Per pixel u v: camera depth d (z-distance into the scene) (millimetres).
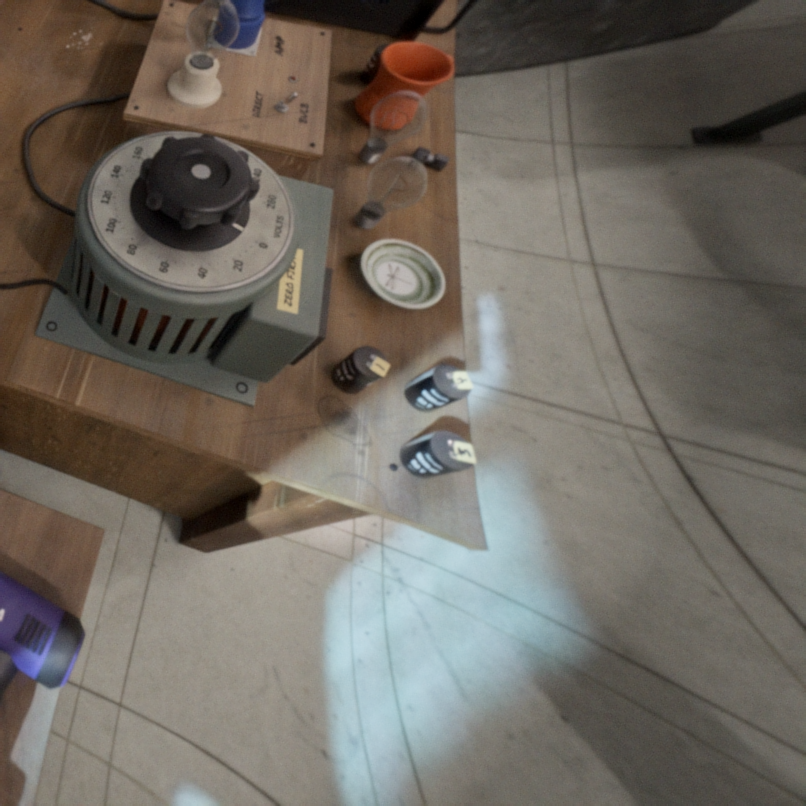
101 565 1247
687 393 1460
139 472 1024
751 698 1205
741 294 1596
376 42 899
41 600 479
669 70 2019
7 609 462
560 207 1755
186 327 549
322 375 604
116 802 1054
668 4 1974
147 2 961
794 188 1757
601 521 1308
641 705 1177
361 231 703
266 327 497
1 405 971
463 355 614
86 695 1123
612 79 2022
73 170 764
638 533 1304
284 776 1076
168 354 583
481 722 1134
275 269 497
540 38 1983
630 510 1324
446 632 1187
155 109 712
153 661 1151
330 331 631
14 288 662
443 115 810
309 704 1120
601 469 1361
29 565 530
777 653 1241
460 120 1963
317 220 548
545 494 1326
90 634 1178
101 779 1065
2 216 723
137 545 1268
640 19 1998
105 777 1066
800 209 1722
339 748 1097
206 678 1136
